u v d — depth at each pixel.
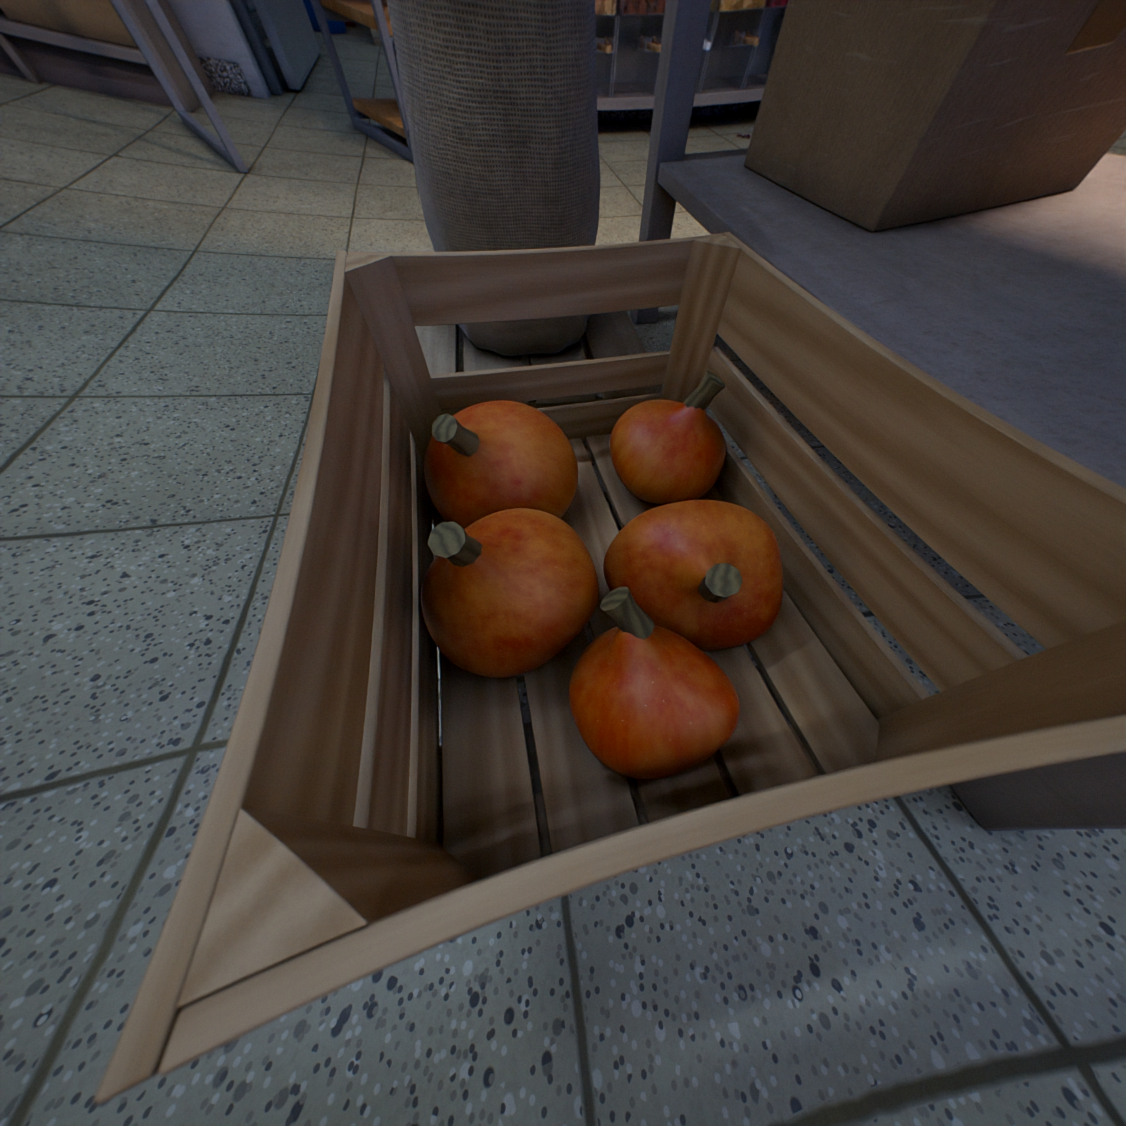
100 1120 0.286
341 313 0.282
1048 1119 0.294
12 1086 0.295
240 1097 0.285
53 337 0.786
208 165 1.394
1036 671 0.216
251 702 0.127
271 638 0.139
